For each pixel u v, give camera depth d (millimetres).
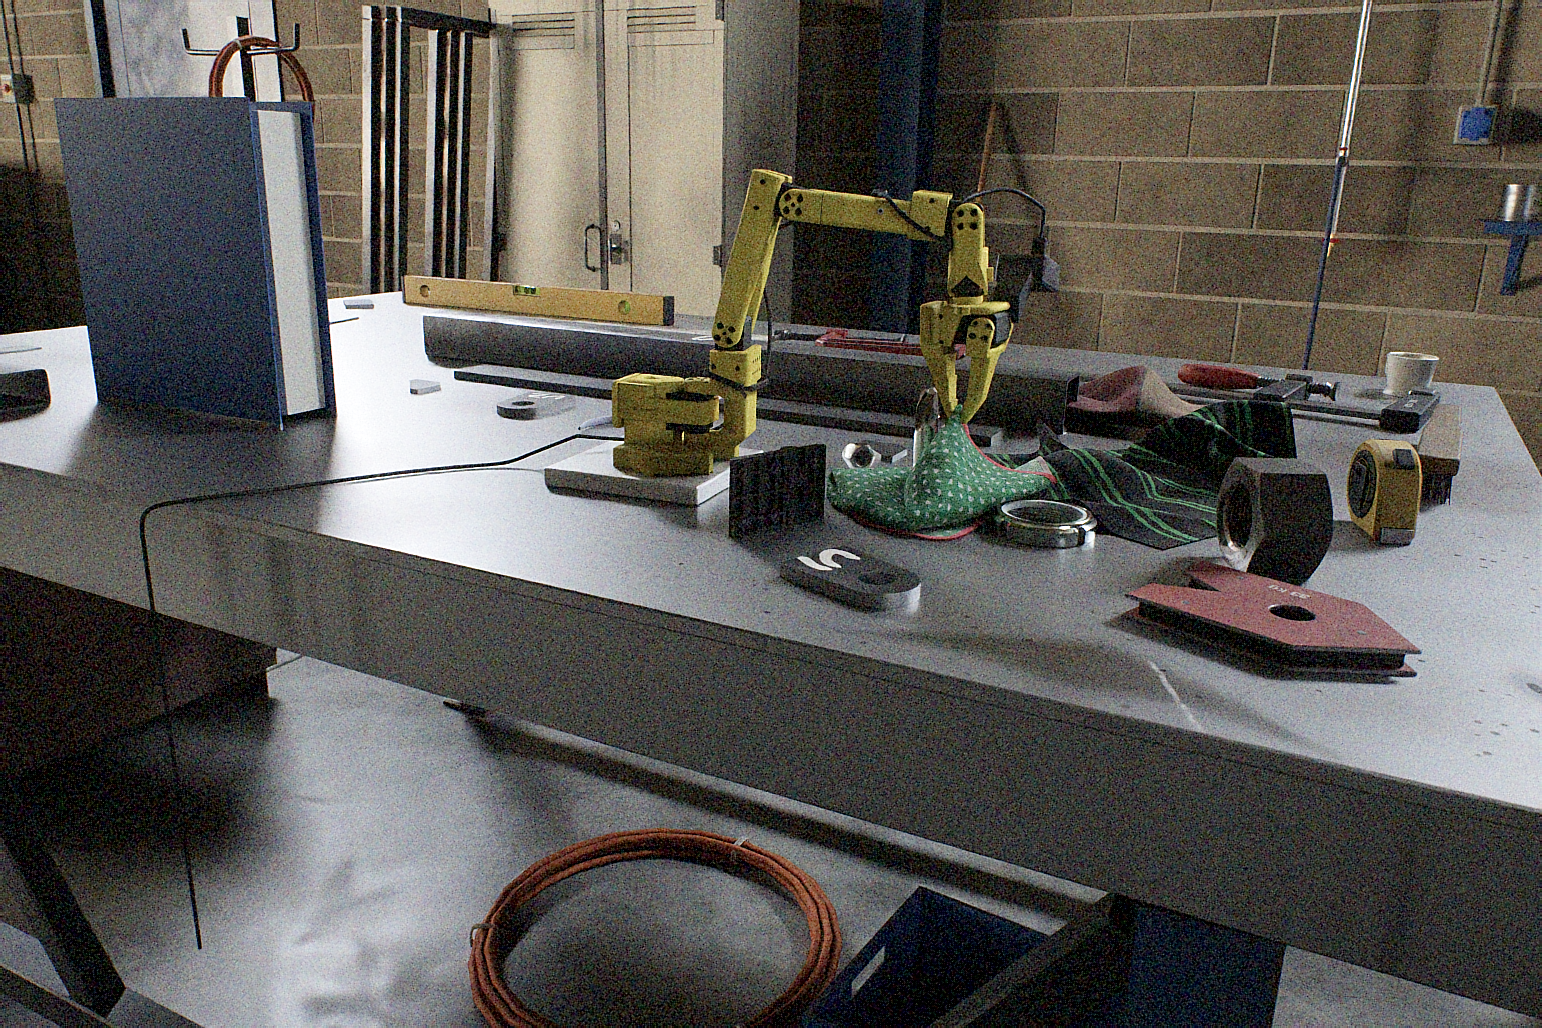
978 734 669
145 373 1221
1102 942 686
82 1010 1304
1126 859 644
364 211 3646
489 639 837
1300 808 592
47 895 1317
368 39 3471
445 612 851
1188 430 1065
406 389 1371
